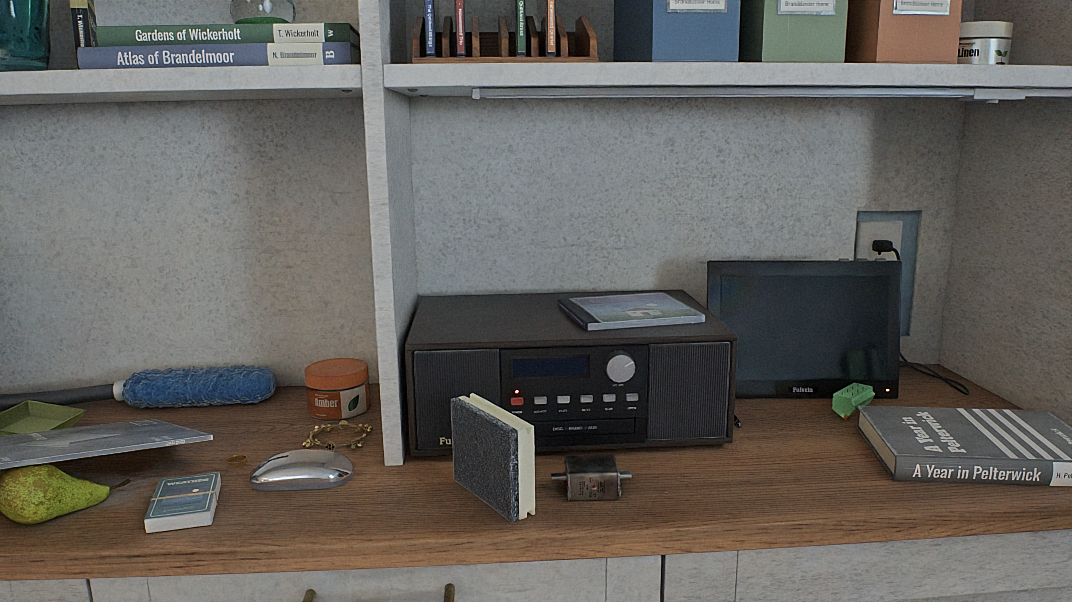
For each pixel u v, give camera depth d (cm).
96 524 71.0
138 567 66.9
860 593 74.4
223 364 107.9
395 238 82.2
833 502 74.1
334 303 107.1
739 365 101.6
